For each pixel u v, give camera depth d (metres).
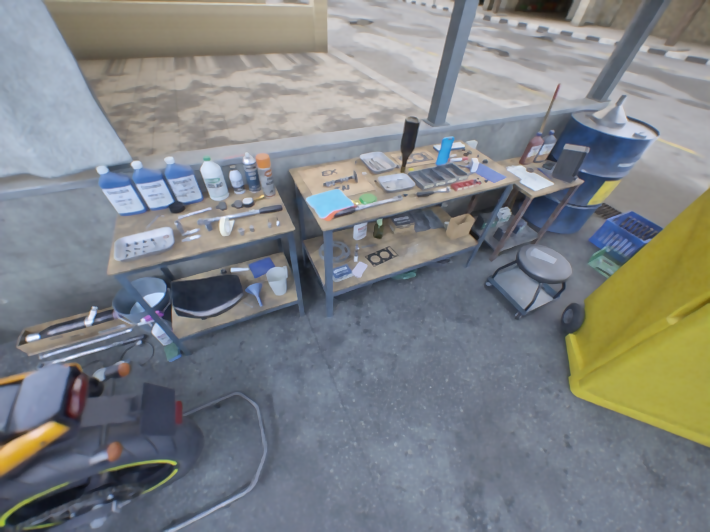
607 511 1.236
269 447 1.337
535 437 1.422
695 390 1.224
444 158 1.693
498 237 2.269
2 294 1.425
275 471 1.275
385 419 1.444
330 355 1.666
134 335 1.691
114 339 1.667
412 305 1.943
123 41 5.760
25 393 0.599
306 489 1.237
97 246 1.459
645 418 1.462
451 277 2.140
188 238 1.189
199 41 6.238
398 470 1.300
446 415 1.472
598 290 1.678
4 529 0.836
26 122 1.015
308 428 1.399
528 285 2.014
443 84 1.699
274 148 1.529
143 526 1.132
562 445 1.403
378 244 1.971
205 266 1.839
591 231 2.622
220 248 1.191
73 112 1.075
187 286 1.599
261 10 6.316
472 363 1.675
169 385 1.506
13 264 1.351
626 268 1.512
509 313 1.938
